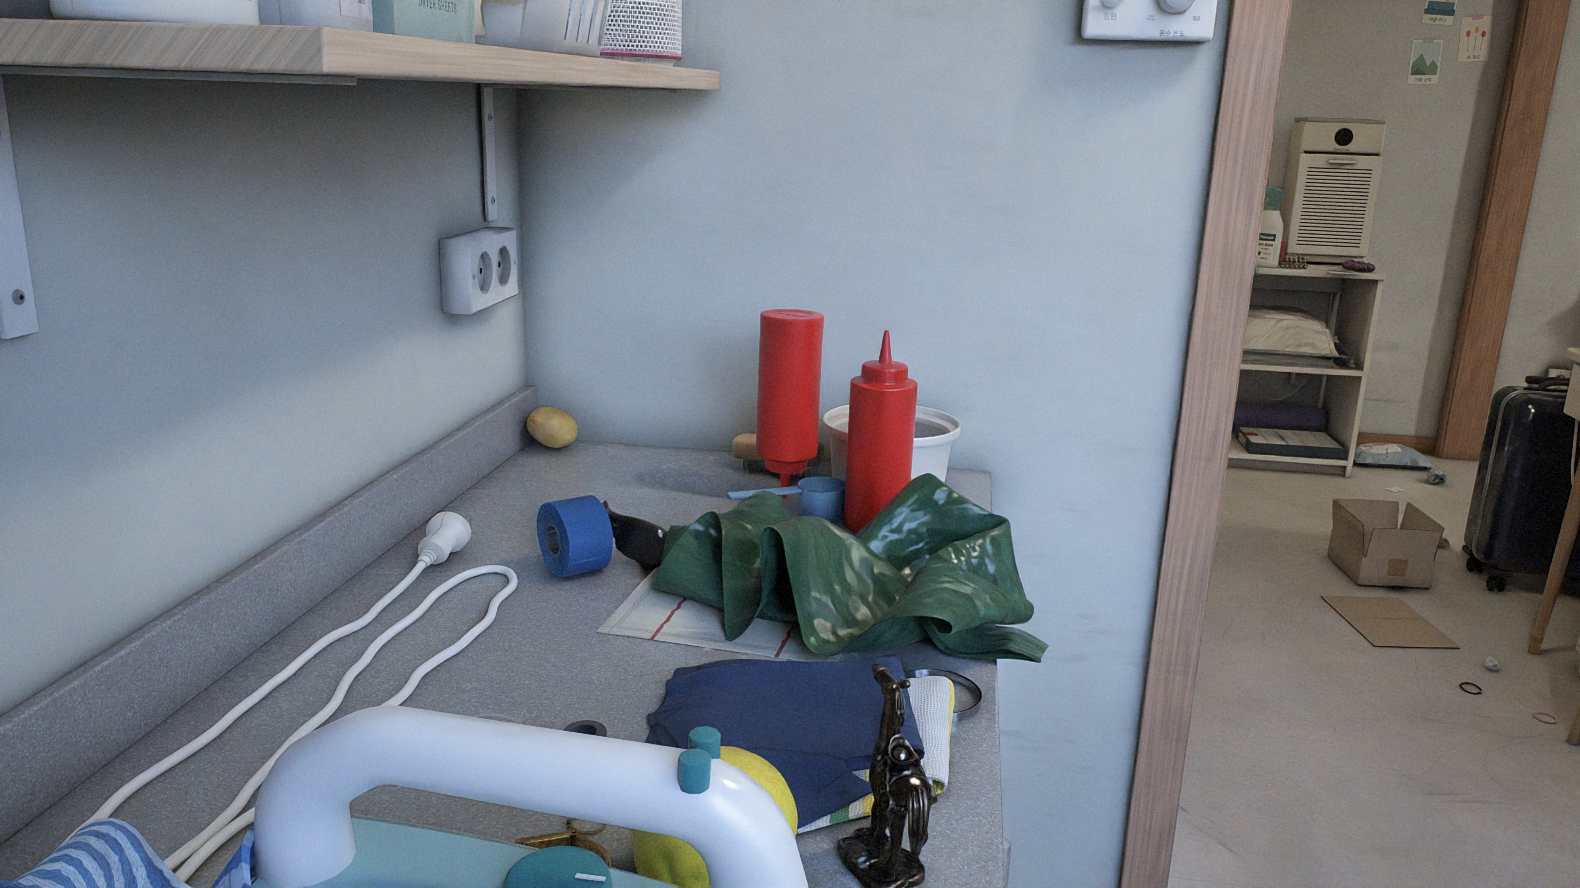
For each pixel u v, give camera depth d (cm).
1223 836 211.3
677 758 43.2
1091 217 119.1
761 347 111.6
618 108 123.5
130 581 70.9
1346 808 221.0
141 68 49.4
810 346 110.4
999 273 122.0
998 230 120.9
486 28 84.3
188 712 74.0
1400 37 418.0
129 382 69.6
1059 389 124.3
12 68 55.5
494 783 43.2
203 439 76.8
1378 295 403.8
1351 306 428.5
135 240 69.2
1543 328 436.5
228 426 79.3
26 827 62.2
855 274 124.3
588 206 126.8
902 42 117.4
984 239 121.3
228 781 66.9
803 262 124.9
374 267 97.4
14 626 62.3
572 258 128.6
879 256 123.5
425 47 55.4
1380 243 437.3
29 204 61.2
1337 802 222.9
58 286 63.6
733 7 119.0
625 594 93.3
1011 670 133.7
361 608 89.3
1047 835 138.6
